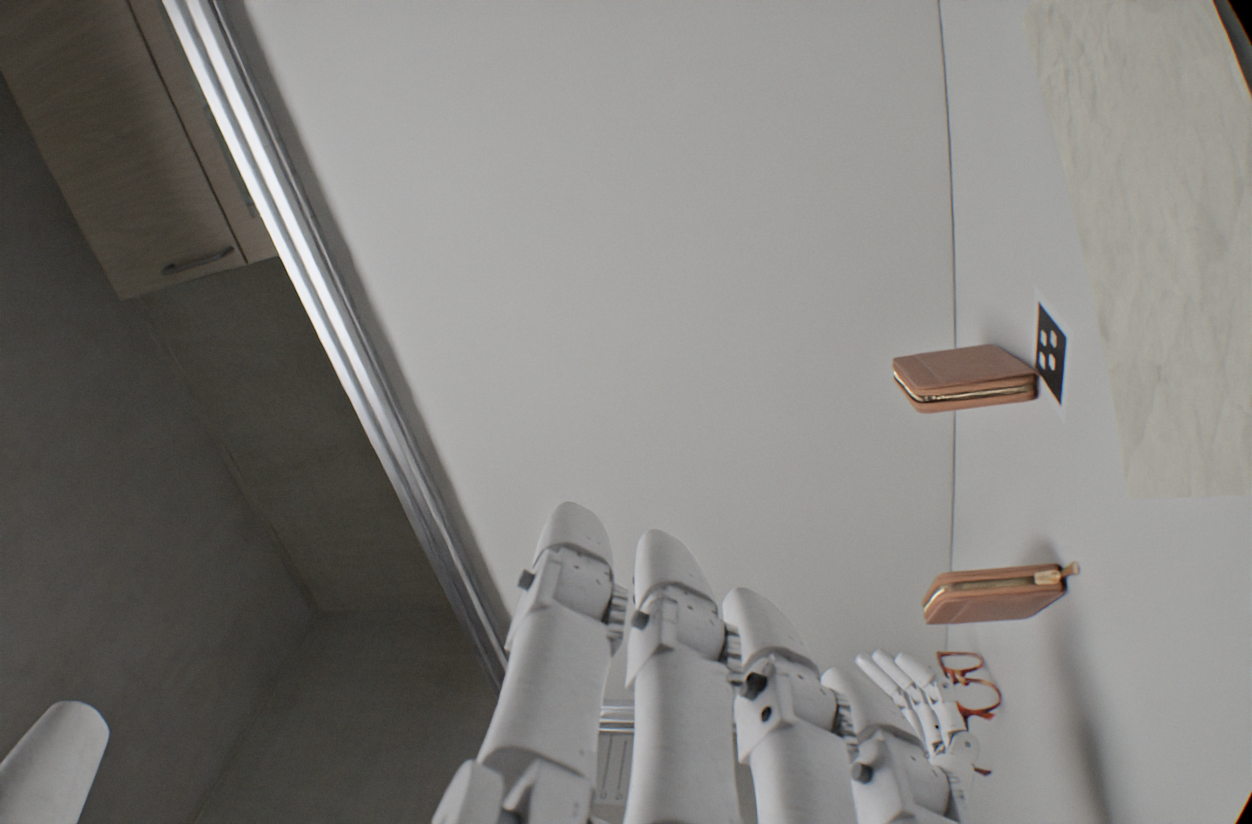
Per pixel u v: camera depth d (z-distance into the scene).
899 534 0.836
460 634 2.098
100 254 1.303
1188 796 0.271
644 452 0.863
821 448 0.798
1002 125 0.453
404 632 2.179
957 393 0.477
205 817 1.787
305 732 1.950
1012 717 0.602
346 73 0.696
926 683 0.427
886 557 0.859
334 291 0.809
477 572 1.061
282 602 2.252
